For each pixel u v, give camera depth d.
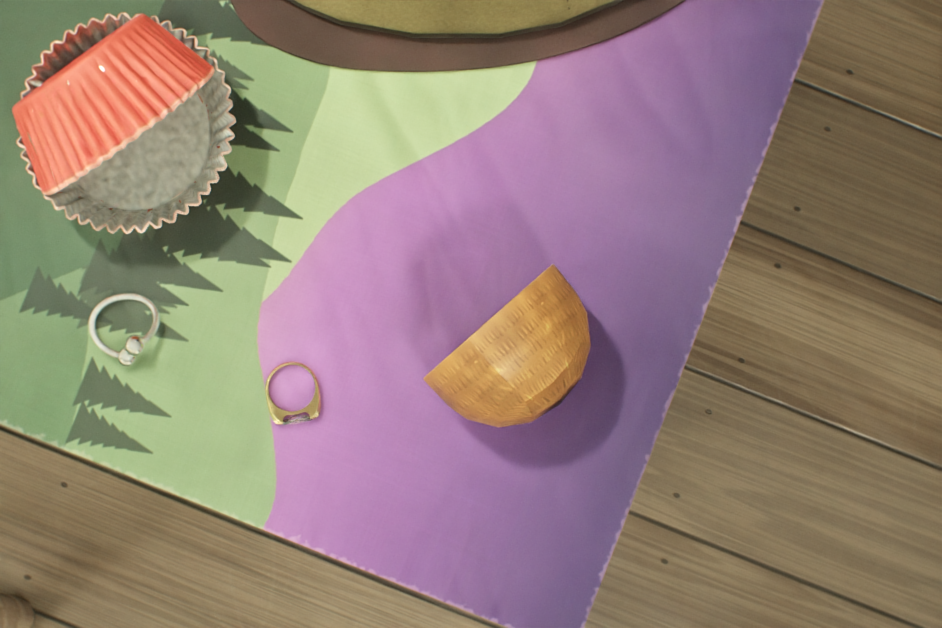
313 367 0.813
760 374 1.736
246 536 1.727
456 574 0.809
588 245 0.816
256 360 0.813
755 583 1.726
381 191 0.817
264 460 0.811
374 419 0.812
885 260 1.741
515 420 0.777
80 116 0.749
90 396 0.812
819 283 1.740
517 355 0.760
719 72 0.820
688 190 0.818
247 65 0.820
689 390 1.735
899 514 1.729
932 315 1.739
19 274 0.815
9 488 1.728
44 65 0.792
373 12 0.807
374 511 0.810
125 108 0.747
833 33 1.752
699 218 0.817
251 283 0.815
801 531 1.728
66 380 0.813
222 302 0.815
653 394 0.813
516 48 0.818
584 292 0.815
